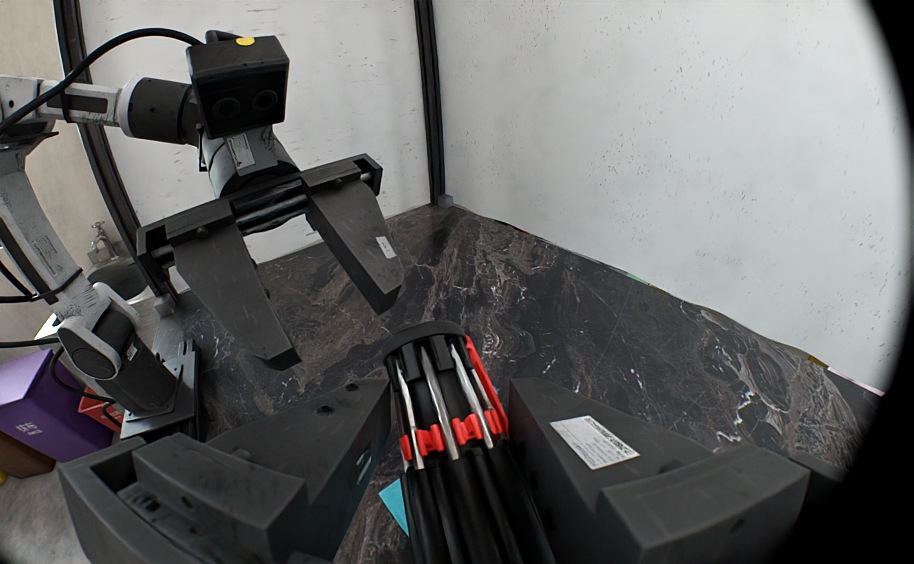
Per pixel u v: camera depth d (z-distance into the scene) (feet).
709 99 0.755
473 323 1.337
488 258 1.873
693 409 0.582
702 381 0.659
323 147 2.144
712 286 0.943
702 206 0.932
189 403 0.838
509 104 1.888
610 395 0.794
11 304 1.768
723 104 0.702
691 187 0.967
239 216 0.417
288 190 0.468
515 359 1.085
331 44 1.858
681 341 0.878
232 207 0.433
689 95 0.842
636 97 1.100
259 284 0.322
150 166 1.431
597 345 1.036
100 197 2.490
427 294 1.604
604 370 0.907
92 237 2.525
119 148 1.282
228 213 0.370
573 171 1.612
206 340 1.333
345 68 2.021
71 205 2.245
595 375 0.900
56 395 1.725
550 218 1.900
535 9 1.363
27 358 1.680
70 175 2.151
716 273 0.915
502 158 2.140
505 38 1.667
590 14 1.102
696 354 0.781
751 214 0.711
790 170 0.501
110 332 0.662
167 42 1.240
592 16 1.098
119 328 0.712
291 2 1.579
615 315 1.168
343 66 2.001
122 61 1.094
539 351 1.096
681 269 1.097
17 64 1.260
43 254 0.475
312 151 2.122
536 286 1.519
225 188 0.413
